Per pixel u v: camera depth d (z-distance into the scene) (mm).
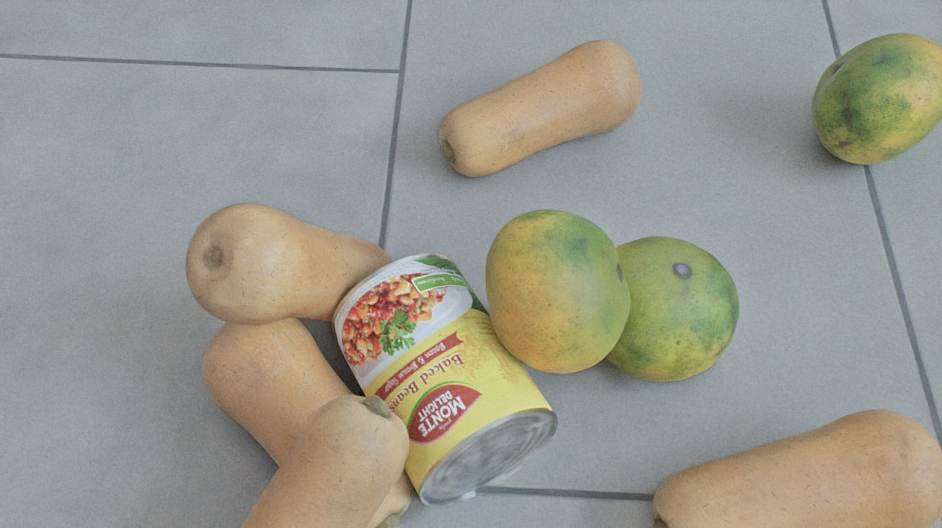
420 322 434
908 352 507
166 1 676
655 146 594
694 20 662
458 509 458
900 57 525
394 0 677
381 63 640
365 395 457
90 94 623
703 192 572
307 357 454
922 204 565
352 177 581
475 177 581
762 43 647
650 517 455
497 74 633
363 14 669
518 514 456
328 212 565
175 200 571
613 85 556
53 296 531
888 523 414
